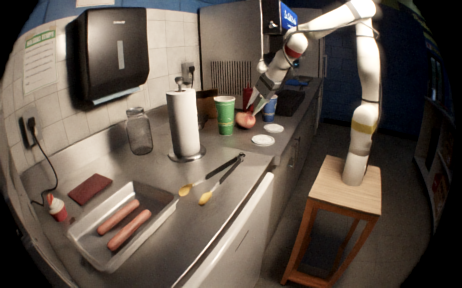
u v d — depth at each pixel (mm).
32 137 448
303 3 2910
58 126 579
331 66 3139
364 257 1049
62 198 496
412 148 2413
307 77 2771
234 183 600
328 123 3533
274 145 817
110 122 802
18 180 295
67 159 620
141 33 703
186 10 1072
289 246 1307
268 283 1040
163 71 1028
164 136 939
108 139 792
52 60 493
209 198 524
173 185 596
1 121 191
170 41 1020
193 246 392
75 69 600
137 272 317
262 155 747
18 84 368
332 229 1389
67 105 602
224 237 477
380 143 2685
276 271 1121
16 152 398
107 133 783
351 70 2979
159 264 343
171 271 330
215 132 961
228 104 857
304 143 1841
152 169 679
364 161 681
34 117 449
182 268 338
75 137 656
